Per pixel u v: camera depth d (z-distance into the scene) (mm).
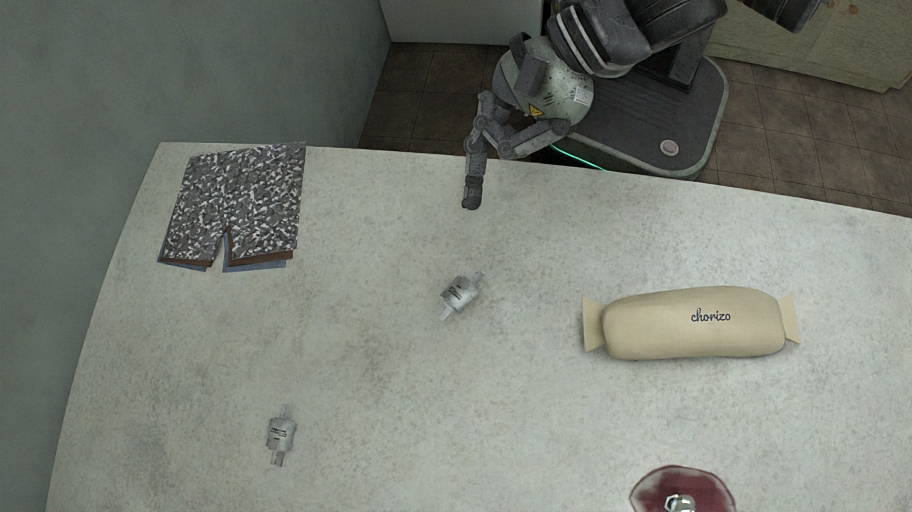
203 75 750
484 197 539
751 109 1383
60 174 497
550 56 351
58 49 455
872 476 357
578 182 530
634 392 437
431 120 1515
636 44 325
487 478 425
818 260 454
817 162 1279
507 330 478
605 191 522
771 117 1362
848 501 354
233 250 548
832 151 1286
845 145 1287
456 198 543
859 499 351
